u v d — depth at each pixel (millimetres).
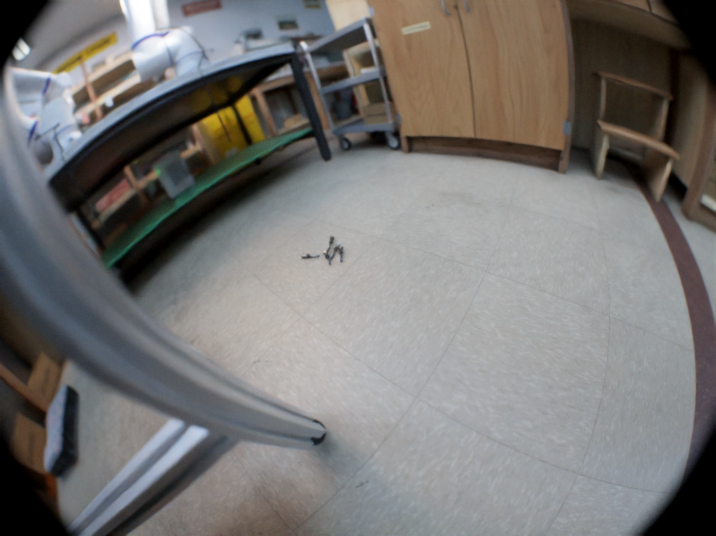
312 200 960
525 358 285
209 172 1455
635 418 107
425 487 195
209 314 578
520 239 474
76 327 57
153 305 716
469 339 347
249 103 2008
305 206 933
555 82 432
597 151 536
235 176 2143
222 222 1134
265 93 2430
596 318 265
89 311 59
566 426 177
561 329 289
